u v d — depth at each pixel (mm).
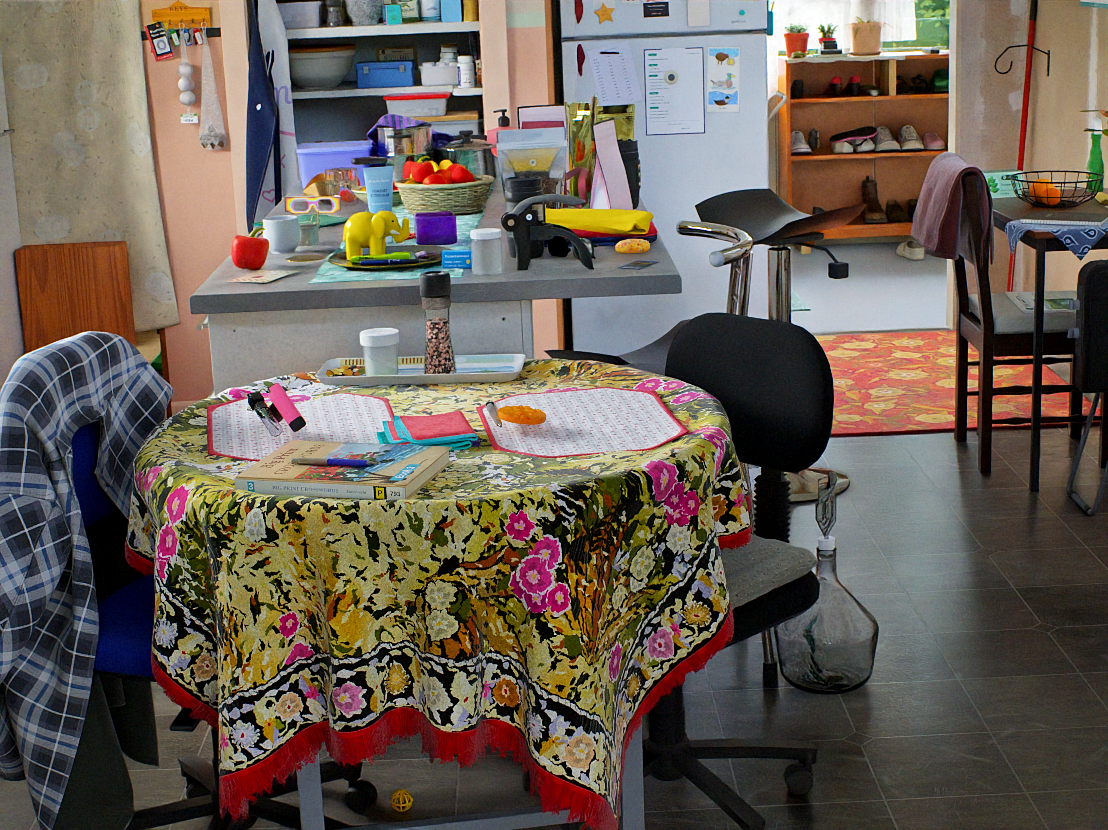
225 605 2647
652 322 6443
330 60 6241
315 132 6714
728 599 2809
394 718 2661
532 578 2602
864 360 6698
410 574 2568
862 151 8946
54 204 5960
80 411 3000
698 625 2776
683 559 2757
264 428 3065
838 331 7234
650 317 6438
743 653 4002
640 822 2960
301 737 2700
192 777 3369
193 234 5998
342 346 3529
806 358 3128
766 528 3356
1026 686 3760
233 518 2620
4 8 5810
